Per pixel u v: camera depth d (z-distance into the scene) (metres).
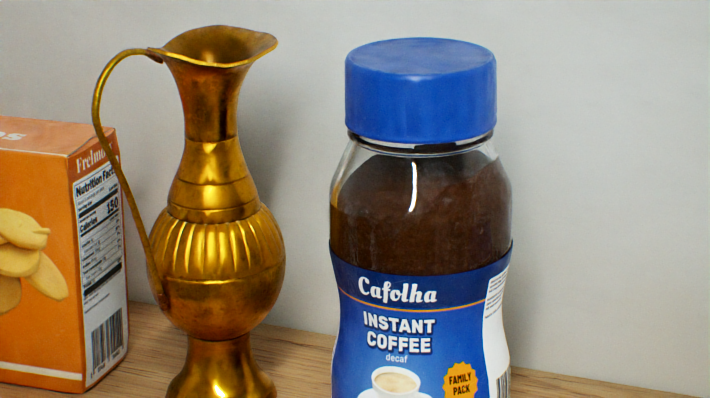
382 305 0.689
